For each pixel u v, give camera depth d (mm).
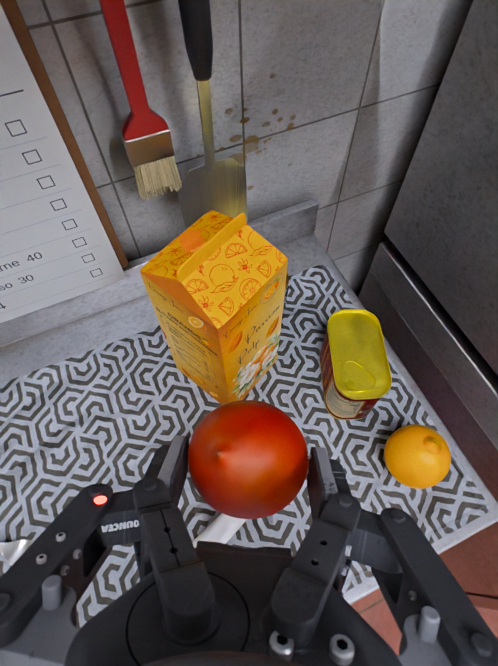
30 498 448
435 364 649
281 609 105
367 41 432
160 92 385
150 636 105
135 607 112
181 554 123
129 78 311
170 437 479
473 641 108
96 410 495
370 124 529
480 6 375
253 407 194
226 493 175
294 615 104
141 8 326
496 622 1115
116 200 461
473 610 118
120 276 492
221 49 377
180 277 316
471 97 418
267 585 122
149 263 349
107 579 412
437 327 609
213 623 108
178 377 515
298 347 534
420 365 690
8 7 257
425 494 448
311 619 103
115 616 109
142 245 533
